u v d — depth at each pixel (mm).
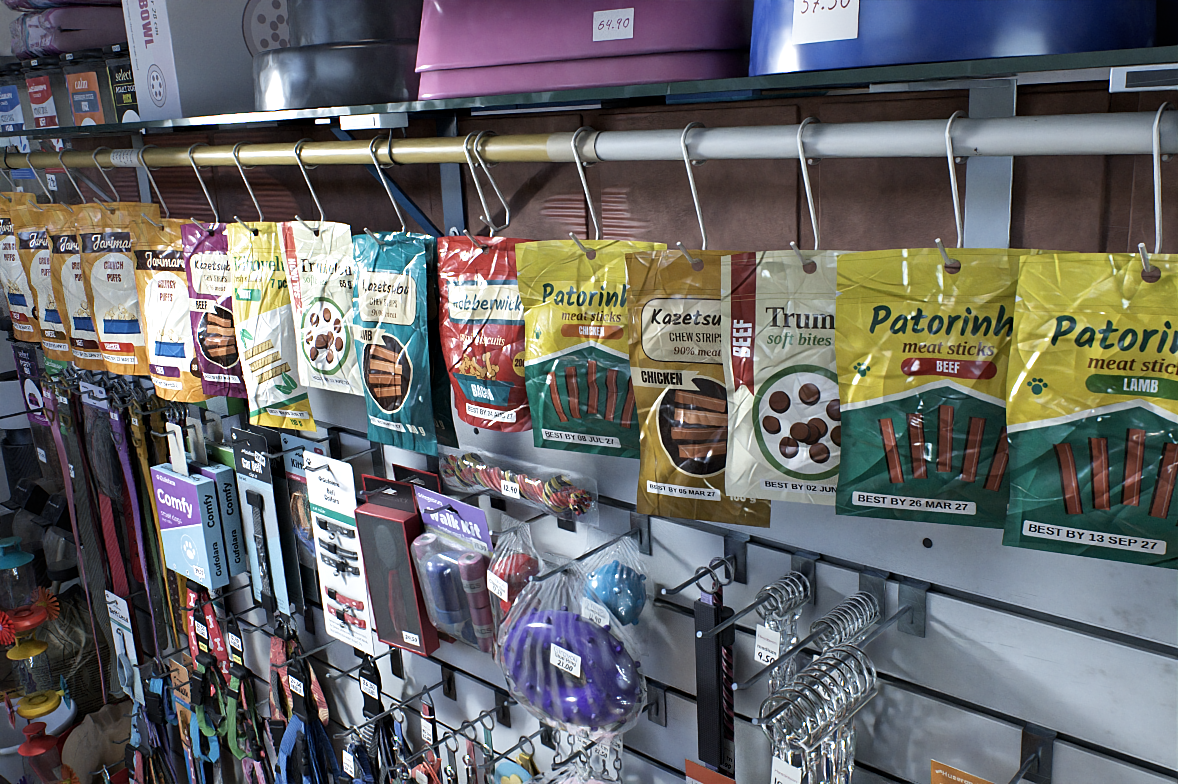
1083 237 800
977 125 626
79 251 1478
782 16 687
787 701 775
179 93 1276
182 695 1906
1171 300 587
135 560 1982
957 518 704
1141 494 608
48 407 1975
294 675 1491
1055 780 869
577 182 1130
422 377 1034
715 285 796
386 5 1038
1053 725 859
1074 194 797
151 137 1738
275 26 1347
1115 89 542
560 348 892
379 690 1485
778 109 950
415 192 1317
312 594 1577
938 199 869
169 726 2143
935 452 689
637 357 834
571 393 895
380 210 1372
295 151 1092
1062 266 612
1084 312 610
